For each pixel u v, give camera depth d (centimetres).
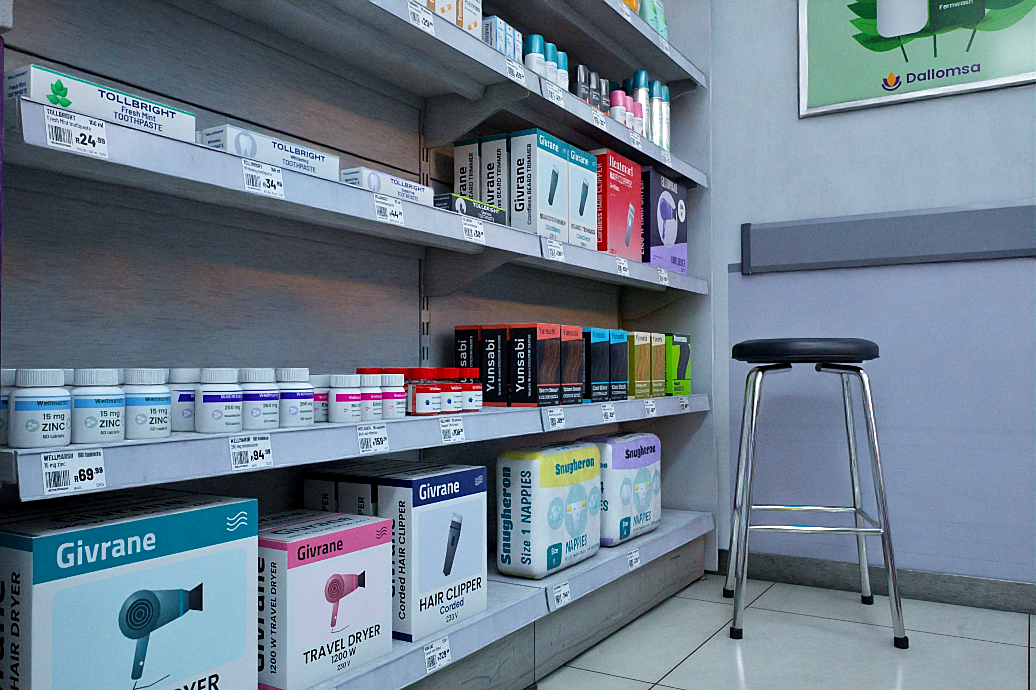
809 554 230.7
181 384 101.4
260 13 130.1
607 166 187.3
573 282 225.7
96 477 81.6
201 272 124.8
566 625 167.4
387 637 120.2
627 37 211.9
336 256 149.2
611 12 196.9
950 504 213.3
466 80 158.1
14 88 80.5
